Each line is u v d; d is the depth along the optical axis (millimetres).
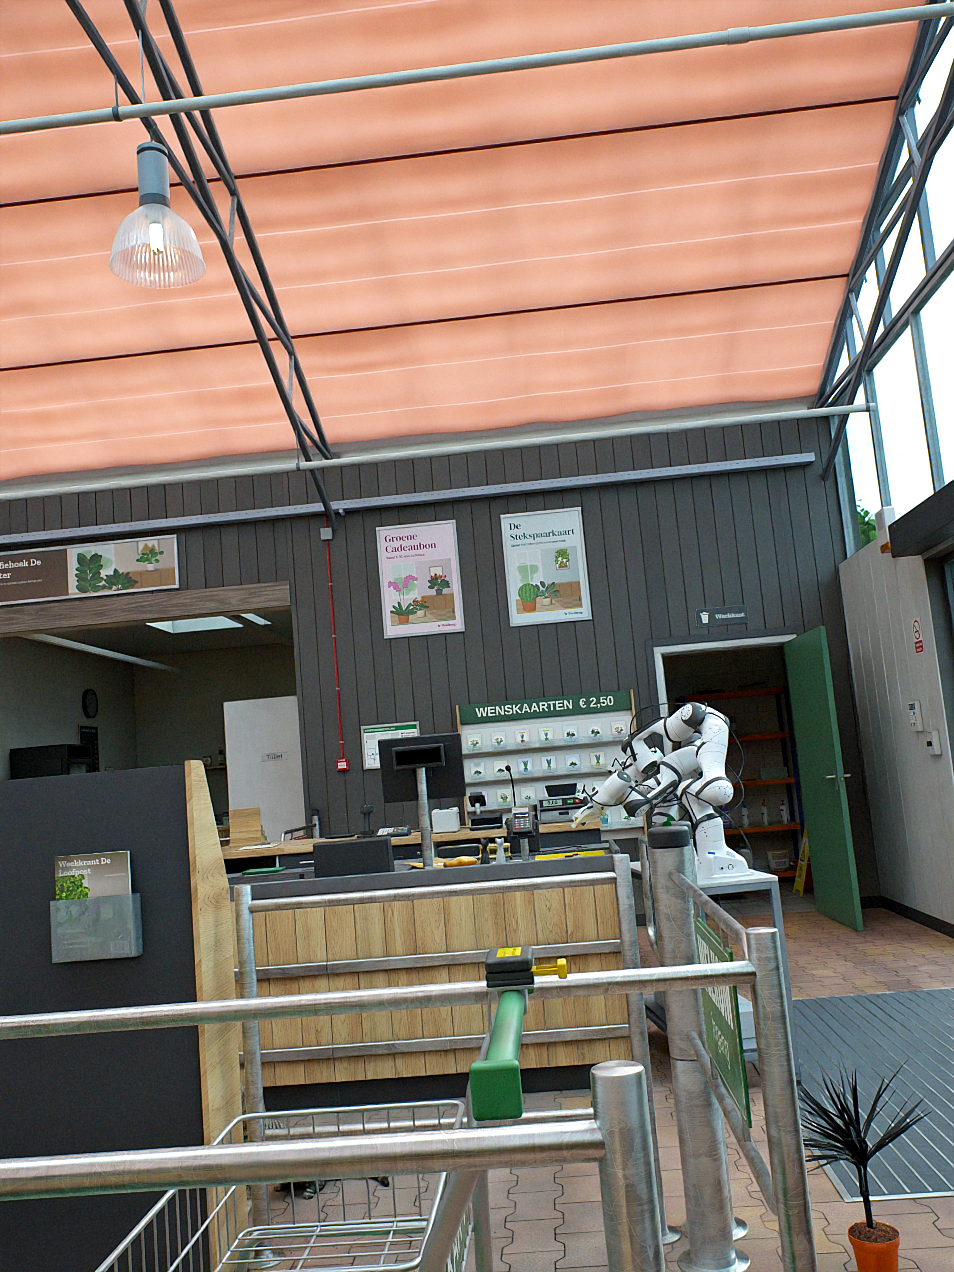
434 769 4469
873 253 6766
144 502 8760
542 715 8300
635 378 8201
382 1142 931
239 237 6812
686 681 10563
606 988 1564
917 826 7034
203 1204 2773
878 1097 2569
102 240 6748
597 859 4238
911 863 7226
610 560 8437
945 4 4293
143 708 14495
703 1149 2661
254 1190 2919
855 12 5671
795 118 6260
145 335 7477
